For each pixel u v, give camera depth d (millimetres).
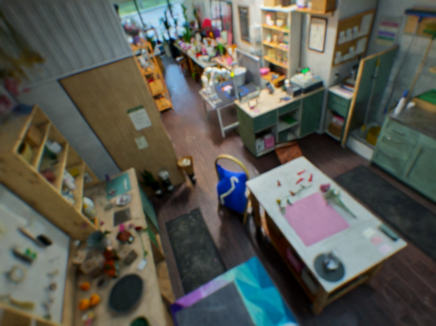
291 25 3459
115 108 2772
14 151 1557
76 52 2286
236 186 2705
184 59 7193
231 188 2707
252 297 1715
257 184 2433
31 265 1577
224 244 2955
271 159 3944
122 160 3223
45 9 2026
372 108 3564
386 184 3153
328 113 3877
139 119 2970
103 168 3157
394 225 2723
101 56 2393
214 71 3991
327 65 3381
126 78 2626
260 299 1695
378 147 3158
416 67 2899
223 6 5596
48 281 1664
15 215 1629
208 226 3197
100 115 2751
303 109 3693
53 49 2205
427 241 2526
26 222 1703
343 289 2148
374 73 3113
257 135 4264
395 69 3142
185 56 7668
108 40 2332
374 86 3274
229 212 3304
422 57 2796
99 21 2216
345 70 3499
